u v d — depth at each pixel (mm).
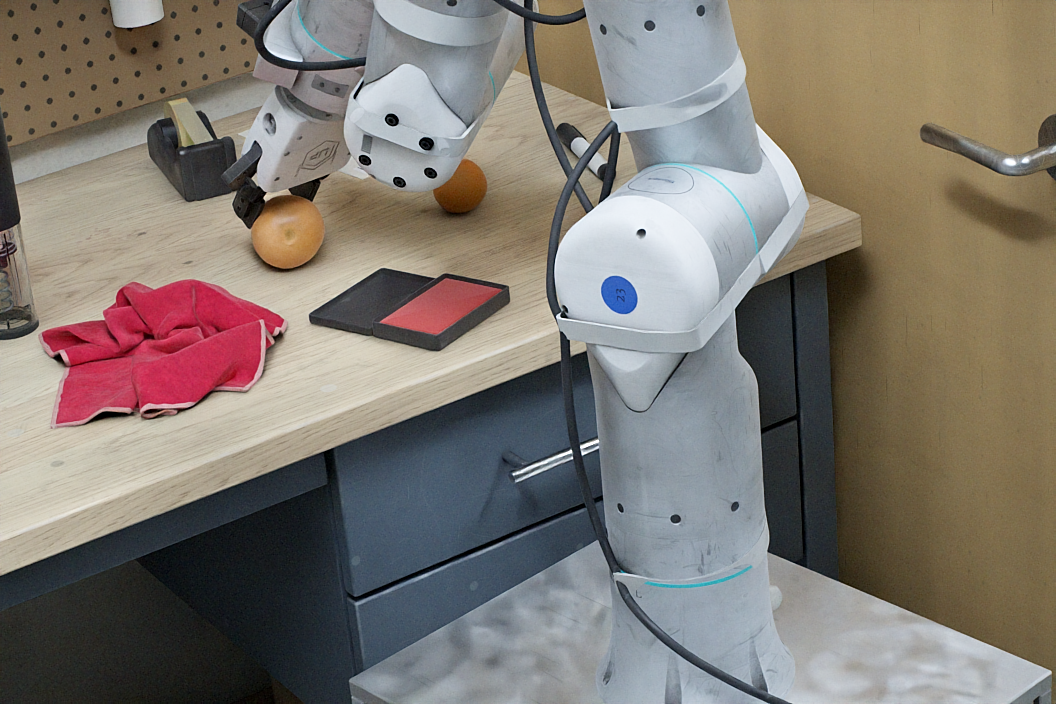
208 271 2467
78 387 2265
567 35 2867
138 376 2213
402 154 2110
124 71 2723
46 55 2670
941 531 2536
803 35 2477
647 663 2048
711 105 1913
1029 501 2394
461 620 2230
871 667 2093
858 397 2591
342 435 2188
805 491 2542
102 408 2205
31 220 2634
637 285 1882
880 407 2563
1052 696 2455
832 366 2615
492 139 2687
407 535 2299
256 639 2521
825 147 2505
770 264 1953
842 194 2505
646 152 1960
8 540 2051
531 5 2074
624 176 2559
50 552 2076
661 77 1900
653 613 2024
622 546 2019
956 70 2289
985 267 2343
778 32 2512
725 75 1913
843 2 2404
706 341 1896
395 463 2265
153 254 2519
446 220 2511
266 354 2290
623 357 1918
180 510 2170
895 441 2558
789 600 2197
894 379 2526
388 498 2274
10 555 2057
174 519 2170
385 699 2136
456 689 2136
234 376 2245
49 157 2748
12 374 2314
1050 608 2416
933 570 2569
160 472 2116
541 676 2138
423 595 2331
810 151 2530
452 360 2238
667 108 1910
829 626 2154
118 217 2614
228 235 2539
